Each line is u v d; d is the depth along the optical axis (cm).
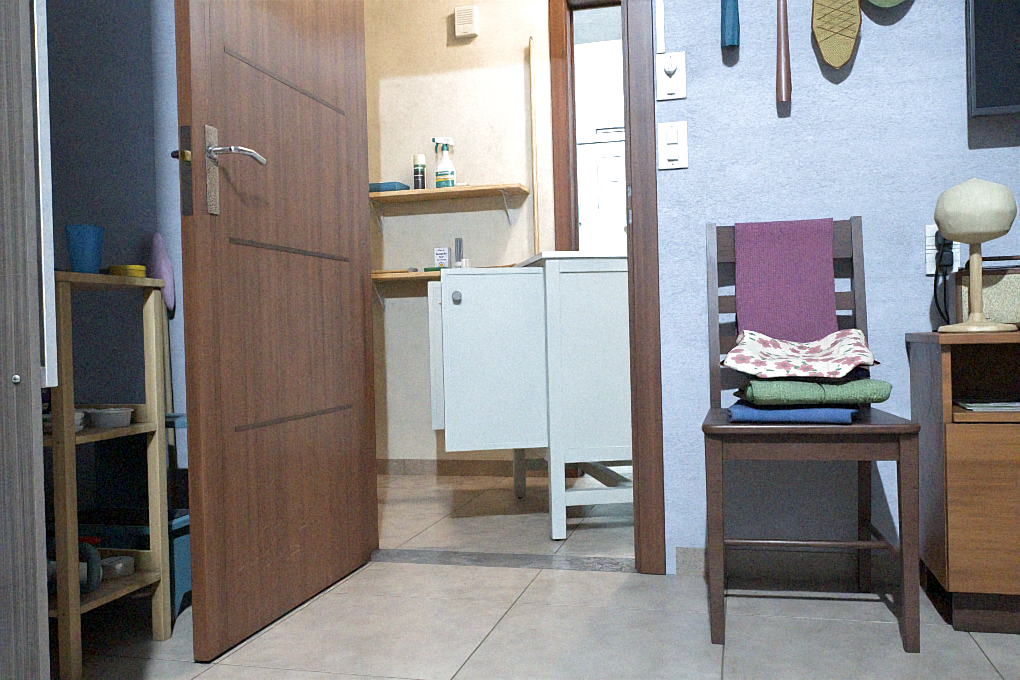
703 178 229.6
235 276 188.9
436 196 395.9
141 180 264.4
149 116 268.7
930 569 198.0
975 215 177.8
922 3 215.9
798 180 223.8
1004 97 201.9
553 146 390.8
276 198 206.4
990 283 192.2
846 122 220.7
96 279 172.8
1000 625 182.9
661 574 232.9
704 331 230.2
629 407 276.8
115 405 195.0
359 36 264.7
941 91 215.1
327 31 234.3
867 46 219.2
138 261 262.2
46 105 93.3
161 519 191.3
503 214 398.2
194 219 175.7
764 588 218.7
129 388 257.1
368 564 251.5
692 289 230.8
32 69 92.1
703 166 229.6
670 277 232.2
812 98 222.6
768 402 175.3
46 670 89.7
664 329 232.8
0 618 89.4
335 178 237.0
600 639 185.6
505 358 275.1
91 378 242.2
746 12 226.3
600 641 184.4
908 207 217.4
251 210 195.7
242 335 191.1
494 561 251.2
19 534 89.0
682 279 231.4
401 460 411.5
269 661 177.8
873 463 220.4
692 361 231.1
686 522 232.1
